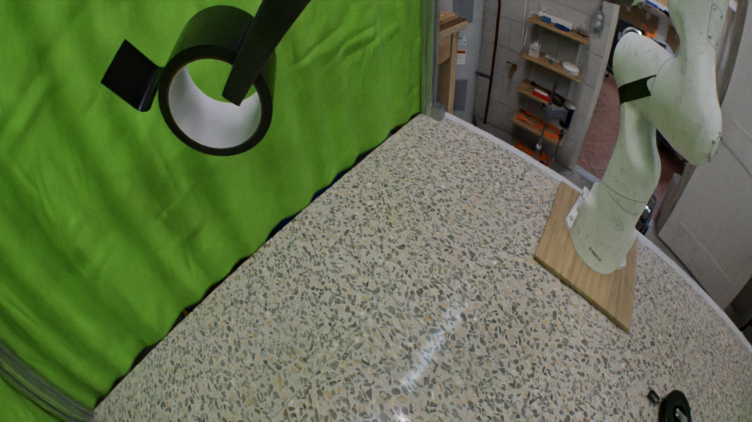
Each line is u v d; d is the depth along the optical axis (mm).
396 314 473
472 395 369
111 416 339
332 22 510
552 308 429
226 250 541
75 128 229
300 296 513
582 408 307
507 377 374
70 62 193
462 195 632
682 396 212
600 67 1277
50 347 243
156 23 273
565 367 358
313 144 615
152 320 431
